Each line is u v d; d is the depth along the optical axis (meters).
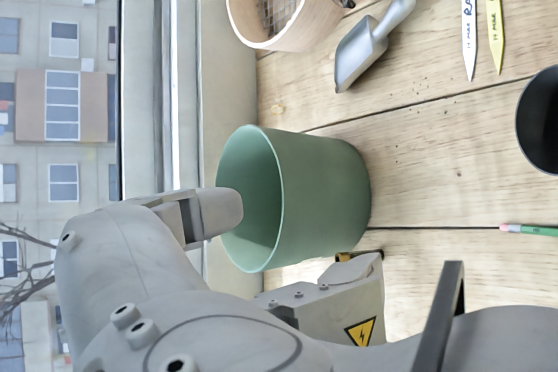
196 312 0.111
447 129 0.562
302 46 0.755
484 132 0.522
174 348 0.094
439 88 0.570
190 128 0.866
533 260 0.476
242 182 0.748
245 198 0.753
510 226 0.489
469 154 0.539
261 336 0.095
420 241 0.598
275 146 0.612
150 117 0.893
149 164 0.888
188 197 0.251
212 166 0.865
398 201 0.627
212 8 0.876
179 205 0.256
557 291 0.454
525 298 0.483
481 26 0.520
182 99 0.861
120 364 0.099
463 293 0.103
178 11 0.863
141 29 0.890
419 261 0.599
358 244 0.688
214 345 0.092
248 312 0.113
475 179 0.533
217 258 0.862
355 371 0.095
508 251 0.500
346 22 0.700
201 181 0.864
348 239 0.668
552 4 0.451
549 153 0.418
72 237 0.156
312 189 0.615
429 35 0.579
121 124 0.875
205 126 0.862
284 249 0.617
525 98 0.412
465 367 0.075
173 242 0.164
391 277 0.637
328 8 0.688
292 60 0.810
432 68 0.578
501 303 0.506
